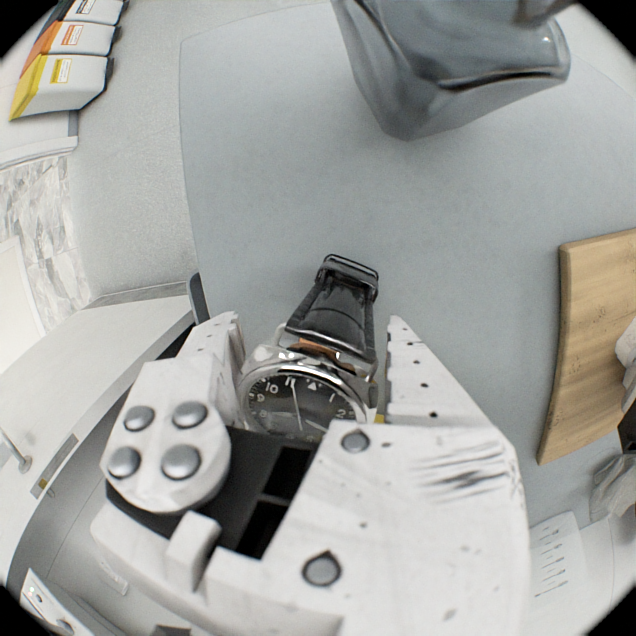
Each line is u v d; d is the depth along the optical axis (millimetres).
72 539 313
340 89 92
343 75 89
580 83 53
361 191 113
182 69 91
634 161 59
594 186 81
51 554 236
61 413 430
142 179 1005
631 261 81
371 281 104
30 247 1327
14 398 480
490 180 99
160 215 1076
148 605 242
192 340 90
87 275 1313
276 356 76
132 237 1148
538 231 103
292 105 99
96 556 303
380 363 151
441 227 113
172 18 577
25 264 1423
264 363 77
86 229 1170
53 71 365
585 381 120
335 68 87
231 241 133
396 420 51
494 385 145
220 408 62
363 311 92
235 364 99
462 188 103
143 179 1005
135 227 1121
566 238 99
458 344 137
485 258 115
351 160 107
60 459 339
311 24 76
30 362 696
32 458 296
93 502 433
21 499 200
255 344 159
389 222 117
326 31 77
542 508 210
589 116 62
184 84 96
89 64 556
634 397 77
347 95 93
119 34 578
